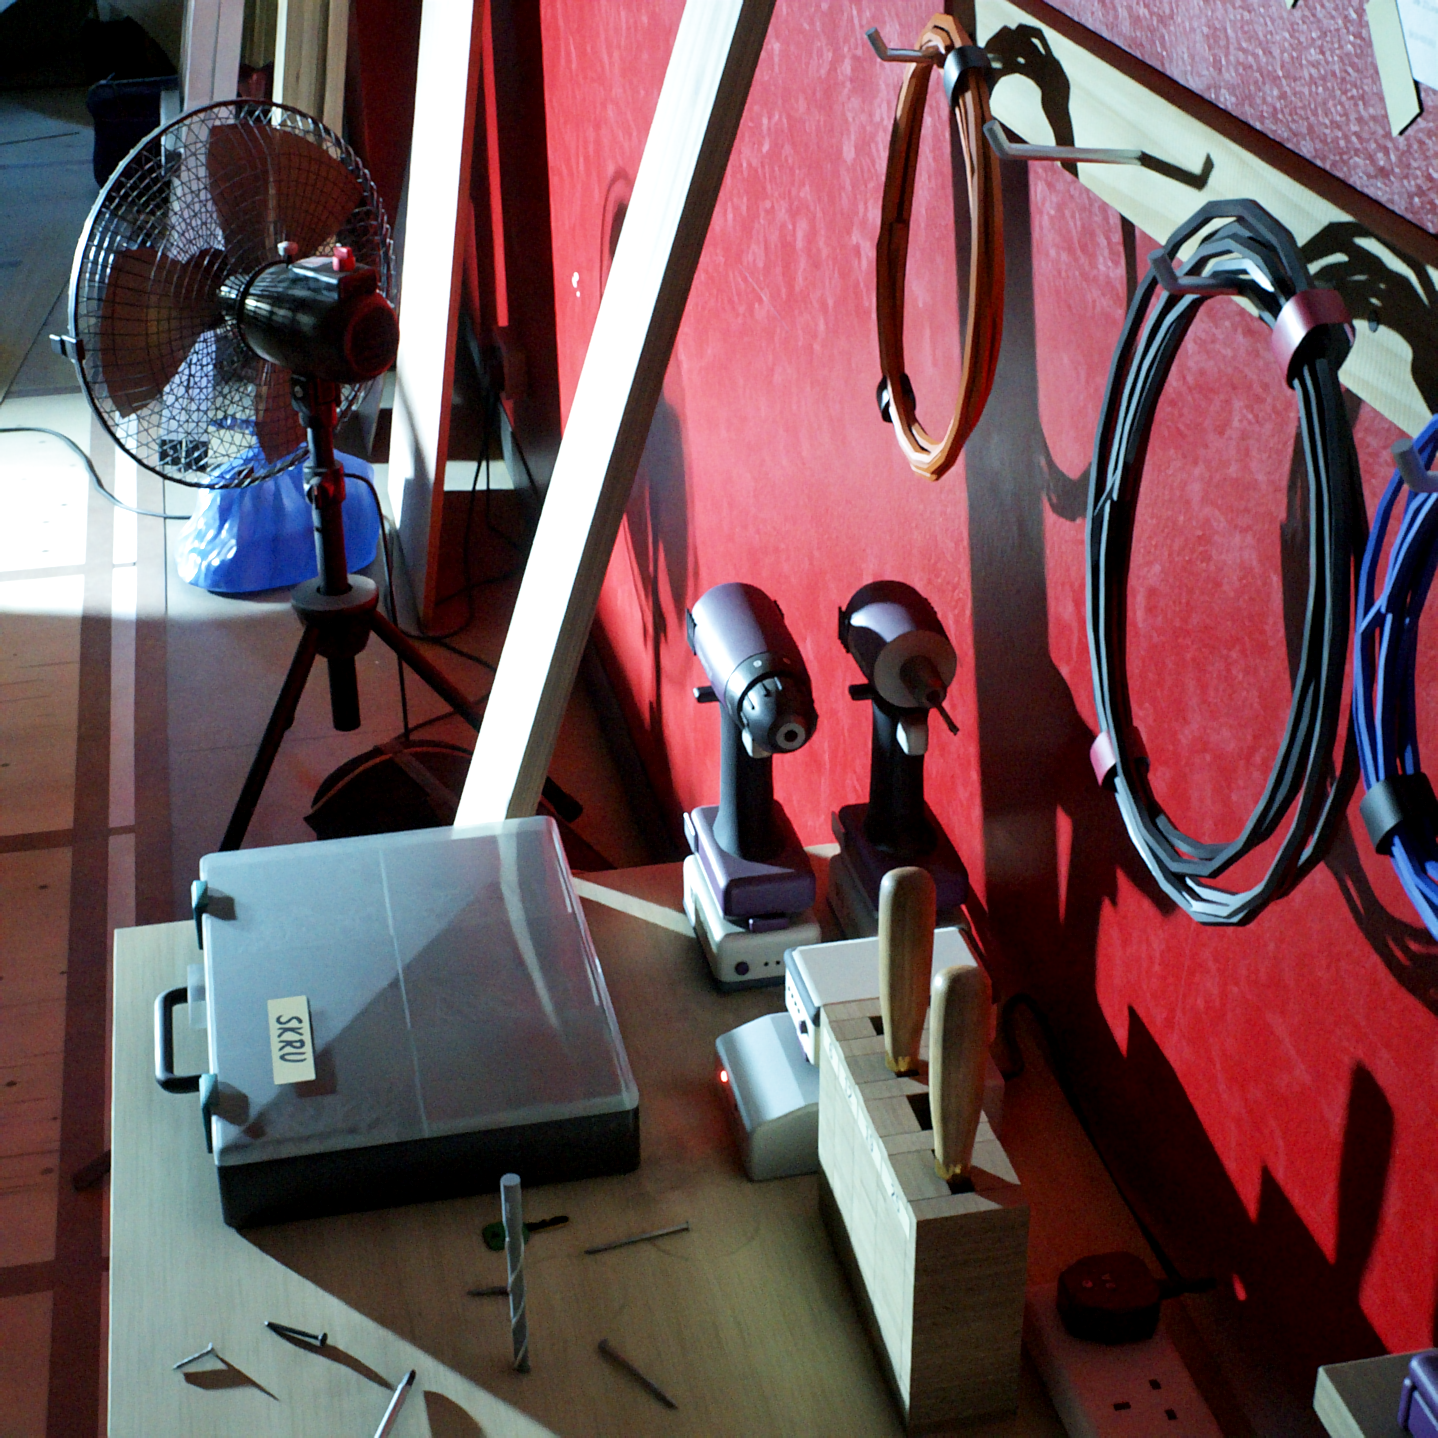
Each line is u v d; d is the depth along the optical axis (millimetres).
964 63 1335
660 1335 1319
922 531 1763
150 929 1686
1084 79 1280
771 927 1592
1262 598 1179
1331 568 948
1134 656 1361
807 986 1425
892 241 1535
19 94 7116
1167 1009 1370
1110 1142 1494
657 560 2939
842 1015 1337
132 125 5956
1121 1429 1210
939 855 1597
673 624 2875
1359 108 1025
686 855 2963
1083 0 1329
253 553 3945
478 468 4102
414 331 4024
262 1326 1328
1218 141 1118
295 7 4163
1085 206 1360
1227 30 1148
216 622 3890
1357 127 1028
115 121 5950
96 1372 2367
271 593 3987
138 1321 1332
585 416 1734
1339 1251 1172
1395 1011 1084
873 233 1808
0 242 5777
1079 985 1520
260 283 2936
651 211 1653
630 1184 1434
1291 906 1184
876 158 1777
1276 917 1204
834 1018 1334
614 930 1681
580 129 3174
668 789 3045
